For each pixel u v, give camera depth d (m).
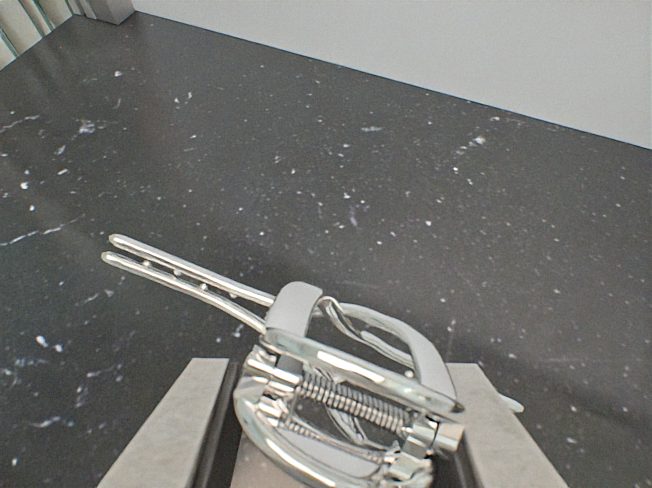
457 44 0.468
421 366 0.081
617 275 0.387
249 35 0.592
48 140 0.525
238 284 0.113
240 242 0.432
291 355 0.065
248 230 0.438
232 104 0.535
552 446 0.322
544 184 0.443
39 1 0.939
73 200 0.474
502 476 0.068
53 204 0.473
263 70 0.565
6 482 0.334
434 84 0.517
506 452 0.072
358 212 0.440
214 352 0.376
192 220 0.449
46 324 0.400
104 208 0.465
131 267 0.109
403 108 0.512
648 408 0.330
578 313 0.372
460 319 0.376
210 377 0.088
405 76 0.527
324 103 0.525
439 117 0.501
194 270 0.111
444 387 0.079
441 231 0.423
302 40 0.557
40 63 0.605
